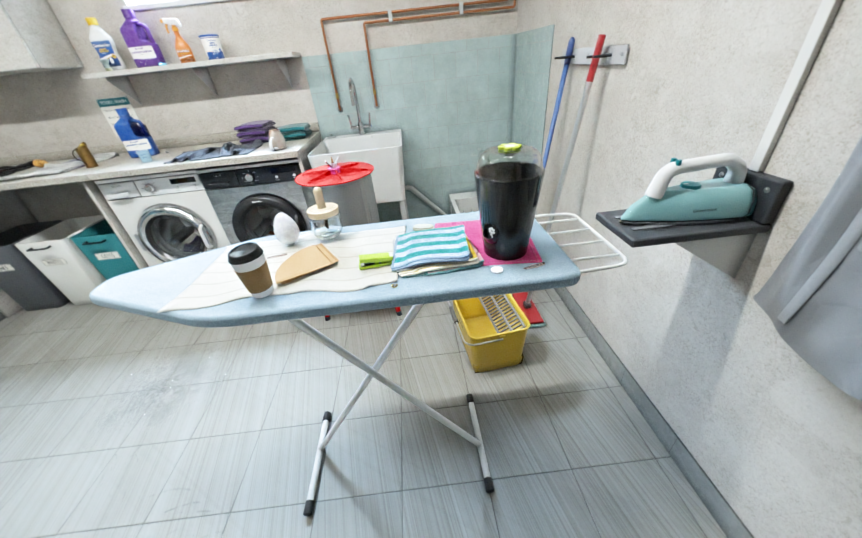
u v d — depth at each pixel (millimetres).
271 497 1171
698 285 968
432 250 724
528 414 1347
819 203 657
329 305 647
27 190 2456
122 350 1915
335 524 1083
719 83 833
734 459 917
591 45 1356
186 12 1982
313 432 1367
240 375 1669
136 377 1723
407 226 917
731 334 881
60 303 2365
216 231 2143
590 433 1258
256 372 1676
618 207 1304
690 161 731
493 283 654
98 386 1695
